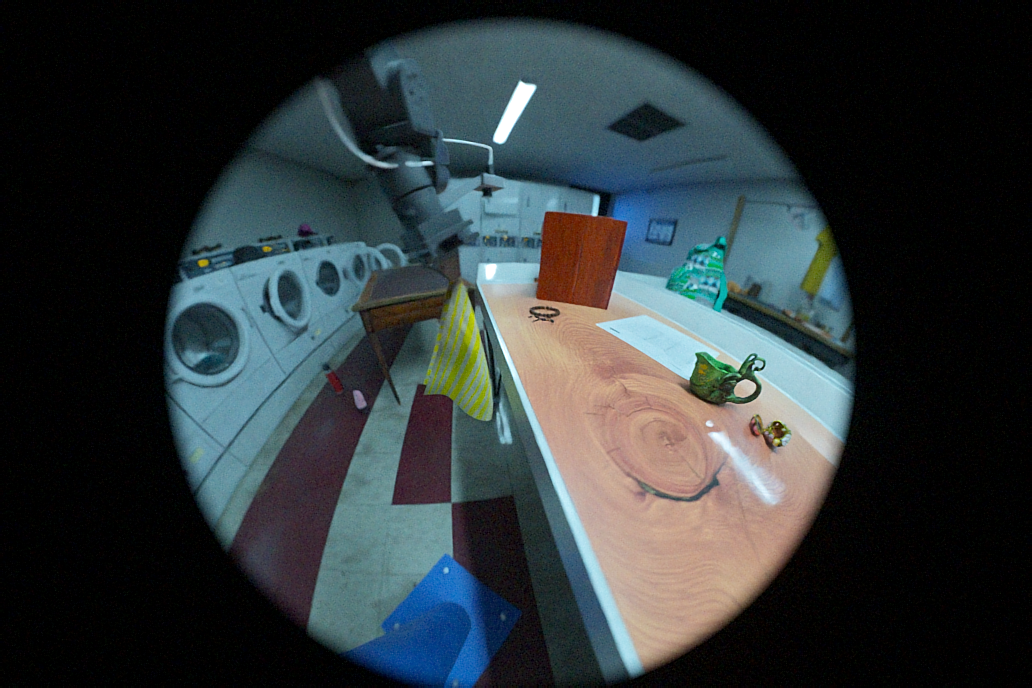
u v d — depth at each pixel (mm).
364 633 315
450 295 289
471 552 631
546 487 201
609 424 245
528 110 1267
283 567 396
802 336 810
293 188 1523
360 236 3404
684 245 2505
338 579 442
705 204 1954
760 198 1231
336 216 2546
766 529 101
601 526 143
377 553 567
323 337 1588
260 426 834
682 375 339
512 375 329
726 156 1093
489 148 197
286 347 1129
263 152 941
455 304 290
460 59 648
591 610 100
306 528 561
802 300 1094
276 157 1120
